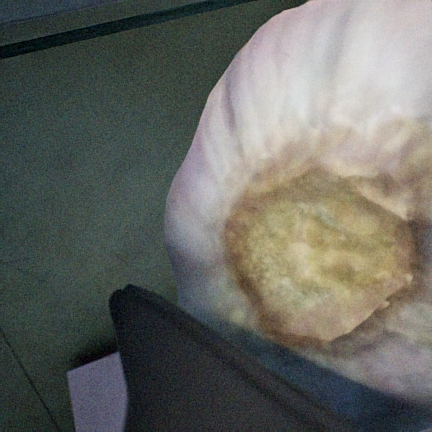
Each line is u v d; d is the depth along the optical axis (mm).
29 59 1020
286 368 70
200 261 72
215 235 70
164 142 1206
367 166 58
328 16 67
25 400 1389
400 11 60
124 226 1265
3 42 990
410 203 57
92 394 1235
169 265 1368
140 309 54
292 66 65
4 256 1184
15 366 1329
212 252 71
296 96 64
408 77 57
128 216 1257
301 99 64
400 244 59
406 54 58
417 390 65
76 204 1193
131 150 1184
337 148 60
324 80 62
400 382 65
